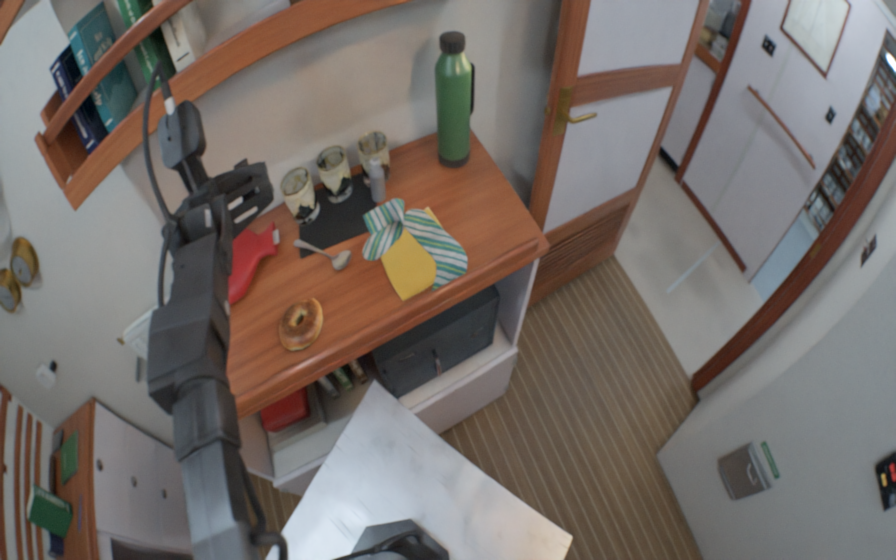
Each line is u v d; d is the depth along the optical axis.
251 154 0.686
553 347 1.640
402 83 0.790
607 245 1.765
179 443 0.147
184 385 0.159
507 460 1.391
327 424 1.015
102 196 0.450
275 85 0.617
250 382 0.586
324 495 0.528
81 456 0.559
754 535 0.765
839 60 0.643
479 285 0.698
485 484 0.545
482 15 0.754
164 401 0.162
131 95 0.369
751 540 0.780
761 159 1.461
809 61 0.863
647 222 2.051
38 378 0.415
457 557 0.487
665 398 1.488
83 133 0.269
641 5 0.728
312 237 0.756
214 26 0.448
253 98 0.603
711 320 1.691
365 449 0.571
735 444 0.861
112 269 0.566
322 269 0.714
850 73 0.595
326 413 1.032
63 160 0.241
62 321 0.476
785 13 0.887
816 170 1.055
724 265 1.893
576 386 1.542
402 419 0.600
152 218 0.592
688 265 1.886
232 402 0.183
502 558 0.485
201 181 0.256
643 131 1.185
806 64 0.892
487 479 0.549
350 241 0.750
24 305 0.313
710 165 1.906
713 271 1.867
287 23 0.396
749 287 1.806
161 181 0.560
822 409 0.484
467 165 0.868
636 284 1.815
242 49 0.379
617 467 1.349
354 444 0.575
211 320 0.190
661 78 0.986
